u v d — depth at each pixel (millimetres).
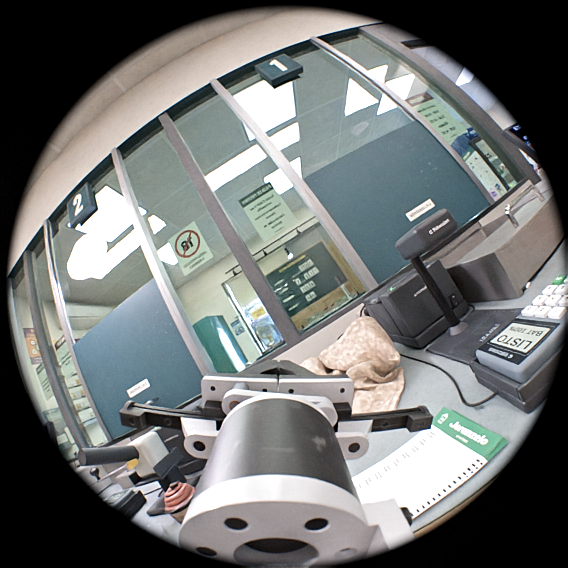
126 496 314
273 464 52
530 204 399
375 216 710
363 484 178
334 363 420
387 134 743
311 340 699
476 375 206
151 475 313
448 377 263
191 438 88
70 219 872
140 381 730
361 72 809
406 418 109
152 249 794
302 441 63
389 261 688
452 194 689
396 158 727
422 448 178
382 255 692
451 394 228
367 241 703
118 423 720
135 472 319
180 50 930
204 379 114
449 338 343
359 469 207
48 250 866
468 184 686
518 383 133
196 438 88
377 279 685
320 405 96
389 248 692
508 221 435
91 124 972
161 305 754
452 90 757
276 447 59
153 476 314
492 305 346
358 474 201
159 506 285
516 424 125
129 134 899
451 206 685
